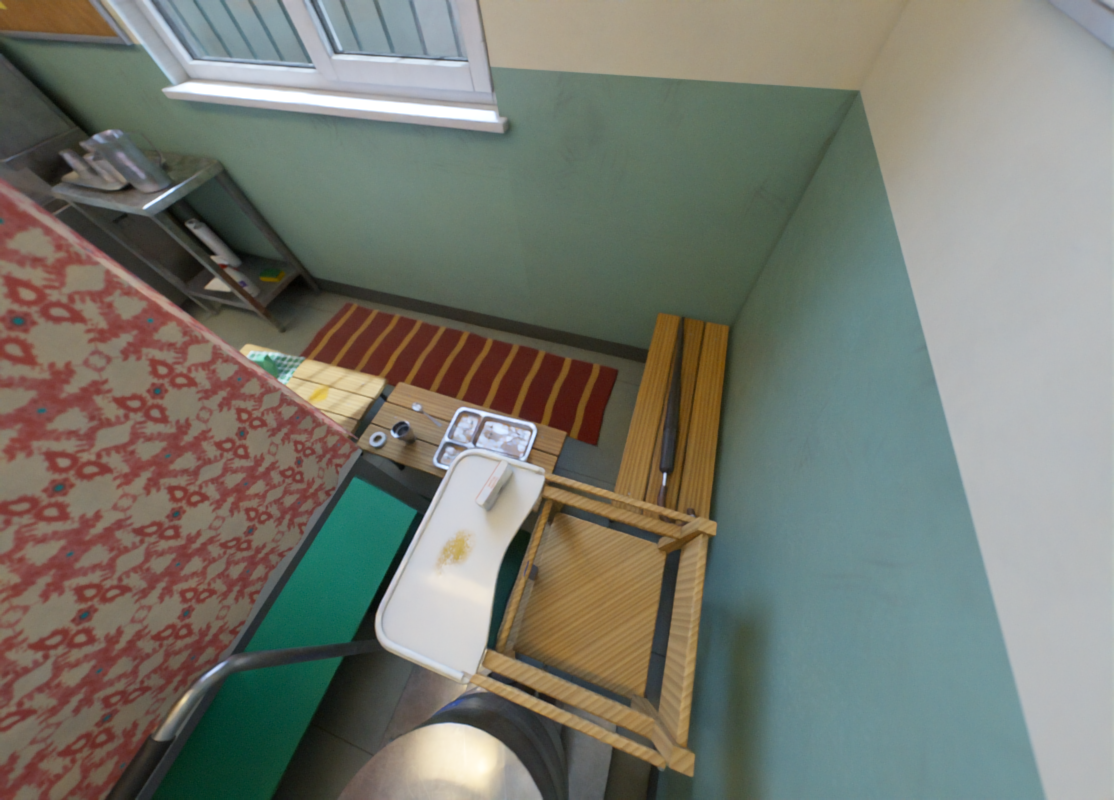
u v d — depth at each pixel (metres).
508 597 1.350
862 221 0.655
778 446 0.768
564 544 0.922
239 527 0.610
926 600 0.350
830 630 0.471
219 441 0.545
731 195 1.082
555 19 0.875
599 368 1.886
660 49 0.861
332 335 2.097
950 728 0.301
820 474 0.585
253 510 0.635
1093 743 0.220
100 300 0.399
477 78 1.079
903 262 0.512
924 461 0.393
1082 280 0.287
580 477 1.585
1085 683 0.230
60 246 0.363
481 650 0.643
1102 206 0.287
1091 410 0.261
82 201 1.540
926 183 0.506
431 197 1.434
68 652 0.441
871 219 0.626
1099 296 0.274
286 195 1.684
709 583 0.983
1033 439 0.293
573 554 0.909
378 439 1.450
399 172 1.382
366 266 1.953
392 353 2.005
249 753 0.977
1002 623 0.283
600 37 0.877
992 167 0.401
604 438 1.679
